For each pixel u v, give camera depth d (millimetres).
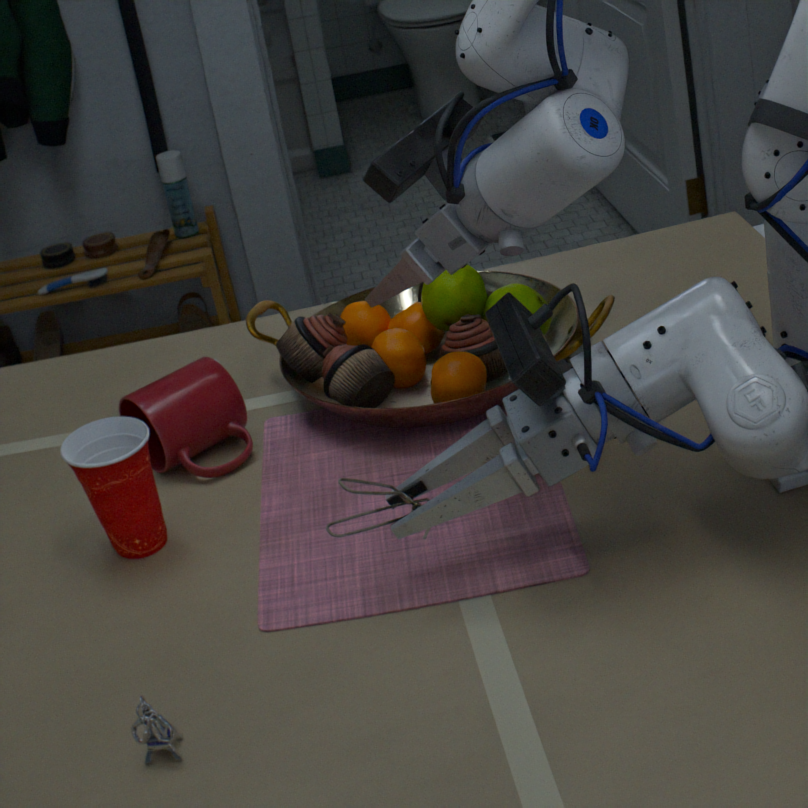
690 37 2874
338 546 1035
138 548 1037
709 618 893
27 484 1173
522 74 1002
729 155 2865
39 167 2551
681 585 935
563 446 936
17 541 1077
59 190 2572
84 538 1077
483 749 790
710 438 930
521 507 1062
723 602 908
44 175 2557
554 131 969
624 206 3590
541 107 987
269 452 1193
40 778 777
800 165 934
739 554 961
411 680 867
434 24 4429
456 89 4643
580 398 946
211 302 2707
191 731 826
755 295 1380
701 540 986
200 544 1058
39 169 2552
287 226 2680
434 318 1292
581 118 982
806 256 980
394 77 5158
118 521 1023
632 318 1371
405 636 916
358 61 5115
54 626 953
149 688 874
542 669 864
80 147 2561
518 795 744
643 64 3152
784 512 1004
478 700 839
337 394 1212
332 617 943
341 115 4952
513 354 917
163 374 1377
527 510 1057
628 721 800
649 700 817
